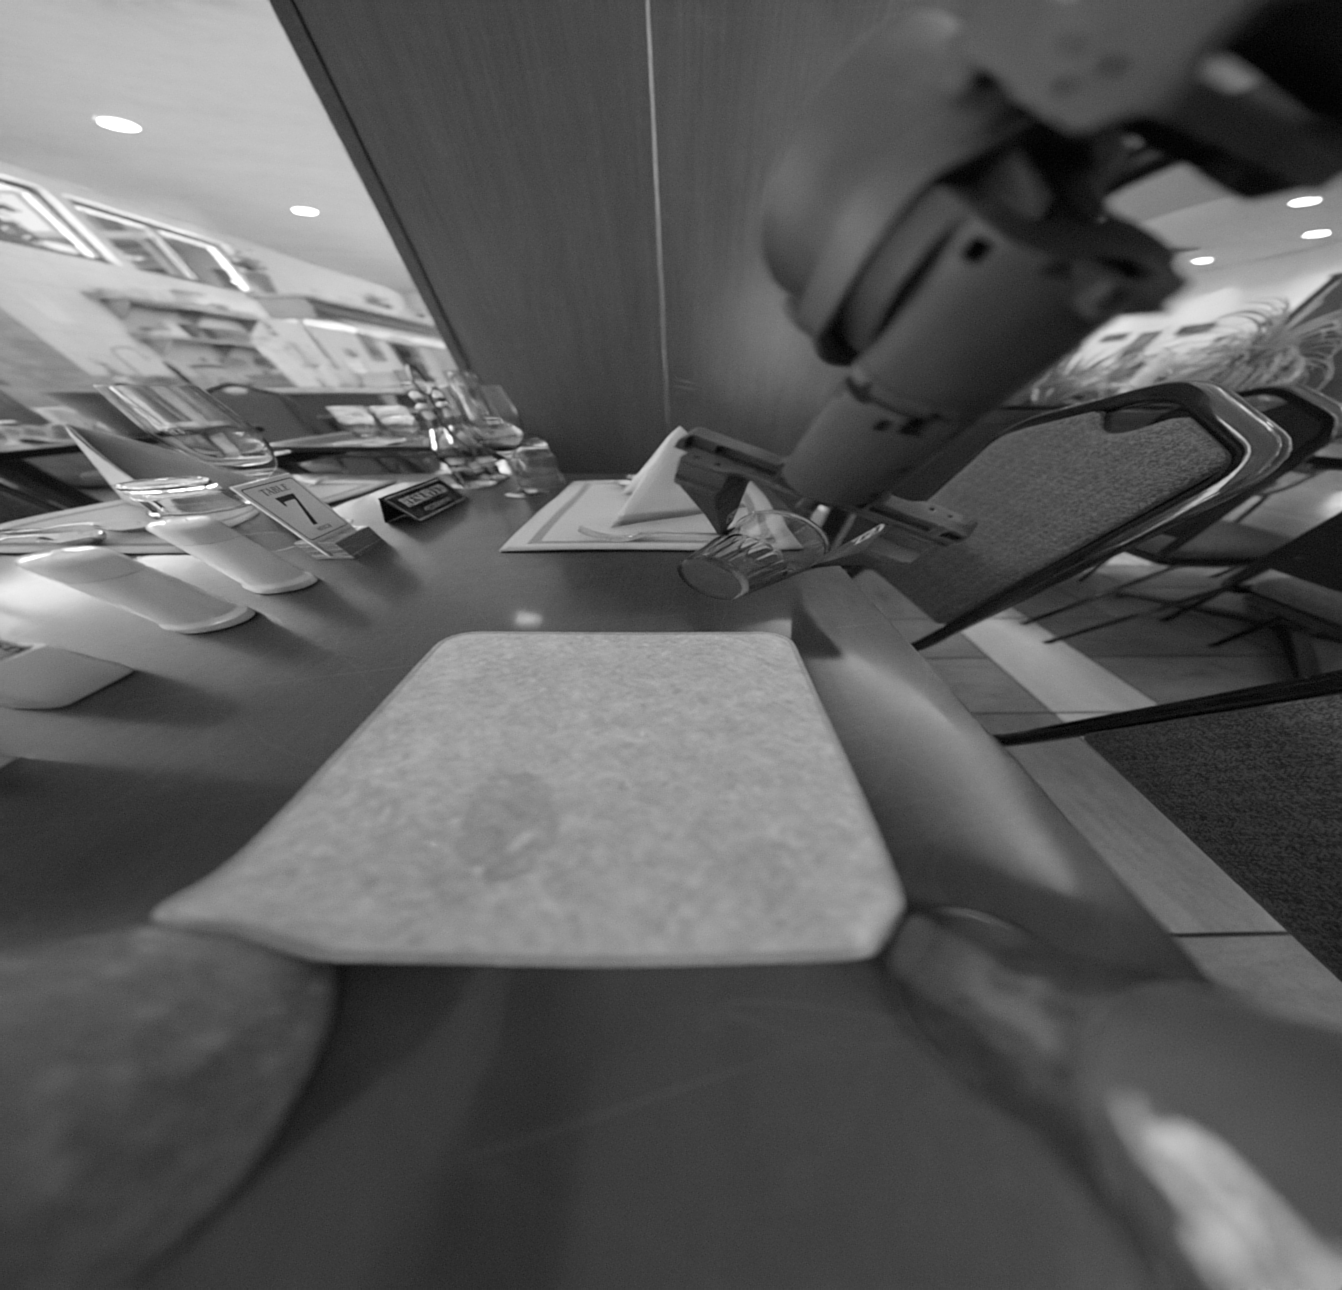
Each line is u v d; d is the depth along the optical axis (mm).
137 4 1640
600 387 959
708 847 134
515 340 863
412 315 7136
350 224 3909
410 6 508
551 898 121
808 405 1009
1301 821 262
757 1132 84
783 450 1132
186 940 93
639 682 208
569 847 134
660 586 311
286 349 4723
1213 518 870
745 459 198
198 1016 79
